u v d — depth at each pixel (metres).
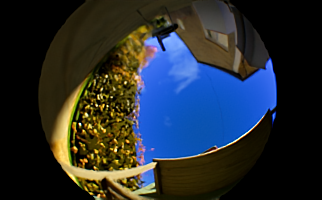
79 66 0.250
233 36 0.824
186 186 0.269
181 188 0.271
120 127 1.559
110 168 0.691
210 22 0.676
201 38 3.028
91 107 1.156
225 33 0.591
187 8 1.584
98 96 1.276
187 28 3.664
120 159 1.080
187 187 0.255
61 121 0.155
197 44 4.153
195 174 0.324
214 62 3.305
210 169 0.282
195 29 2.846
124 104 1.993
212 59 3.360
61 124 0.151
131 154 1.392
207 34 2.365
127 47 3.229
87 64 0.407
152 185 0.478
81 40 0.103
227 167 0.188
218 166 0.255
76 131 0.651
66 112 0.262
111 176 0.182
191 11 1.613
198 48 4.457
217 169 0.242
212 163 0.309
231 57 1.591
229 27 0.436
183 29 4.602
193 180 0.288
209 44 2.674
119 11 0.134
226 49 1.703
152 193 0.286
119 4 0.079
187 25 3.284
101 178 0.124
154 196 0.227
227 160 0.235
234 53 1.292
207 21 0.715
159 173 0.475
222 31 0.618
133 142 1.686
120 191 0.080
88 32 0.105
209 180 0.204
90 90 1.303
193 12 1.580
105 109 1.336
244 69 1.178
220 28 0.599
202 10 0.515
